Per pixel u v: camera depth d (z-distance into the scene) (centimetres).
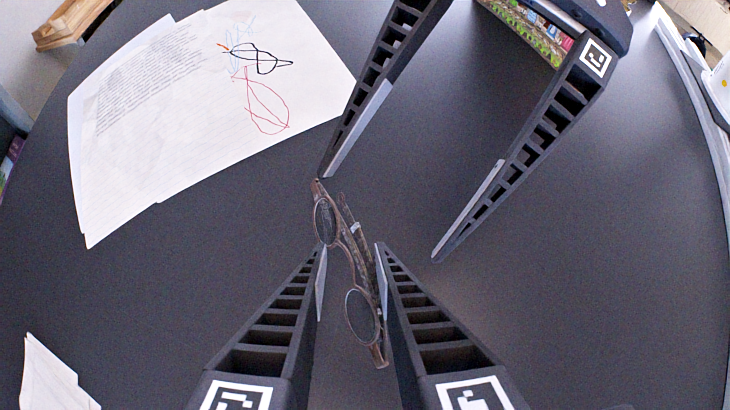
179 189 26.0
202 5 38.0
